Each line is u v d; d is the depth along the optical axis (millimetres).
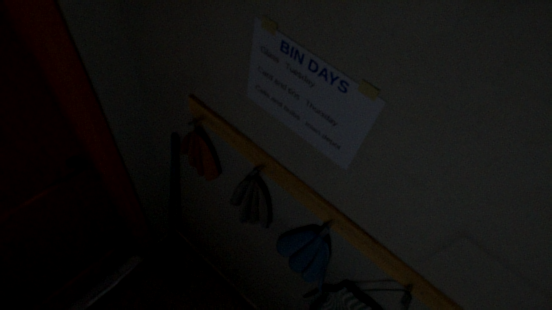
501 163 478
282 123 765
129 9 914
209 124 967
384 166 634
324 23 534
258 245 1360
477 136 478
